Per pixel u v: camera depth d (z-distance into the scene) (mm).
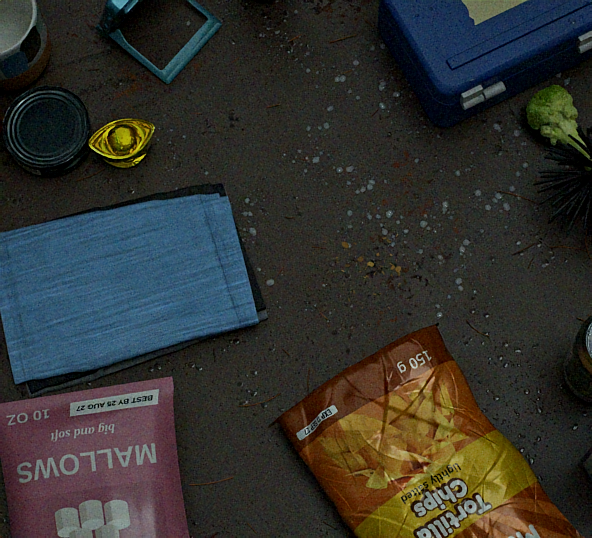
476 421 1426
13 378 1502
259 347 1503
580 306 1505
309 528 1455
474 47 1481
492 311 1506
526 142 1552
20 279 1514
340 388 1439
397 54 1554
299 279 1521
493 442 1412
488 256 1521
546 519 1396
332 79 1576
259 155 1556
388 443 1405
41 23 1521
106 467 1408
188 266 1513
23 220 1545
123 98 1577
